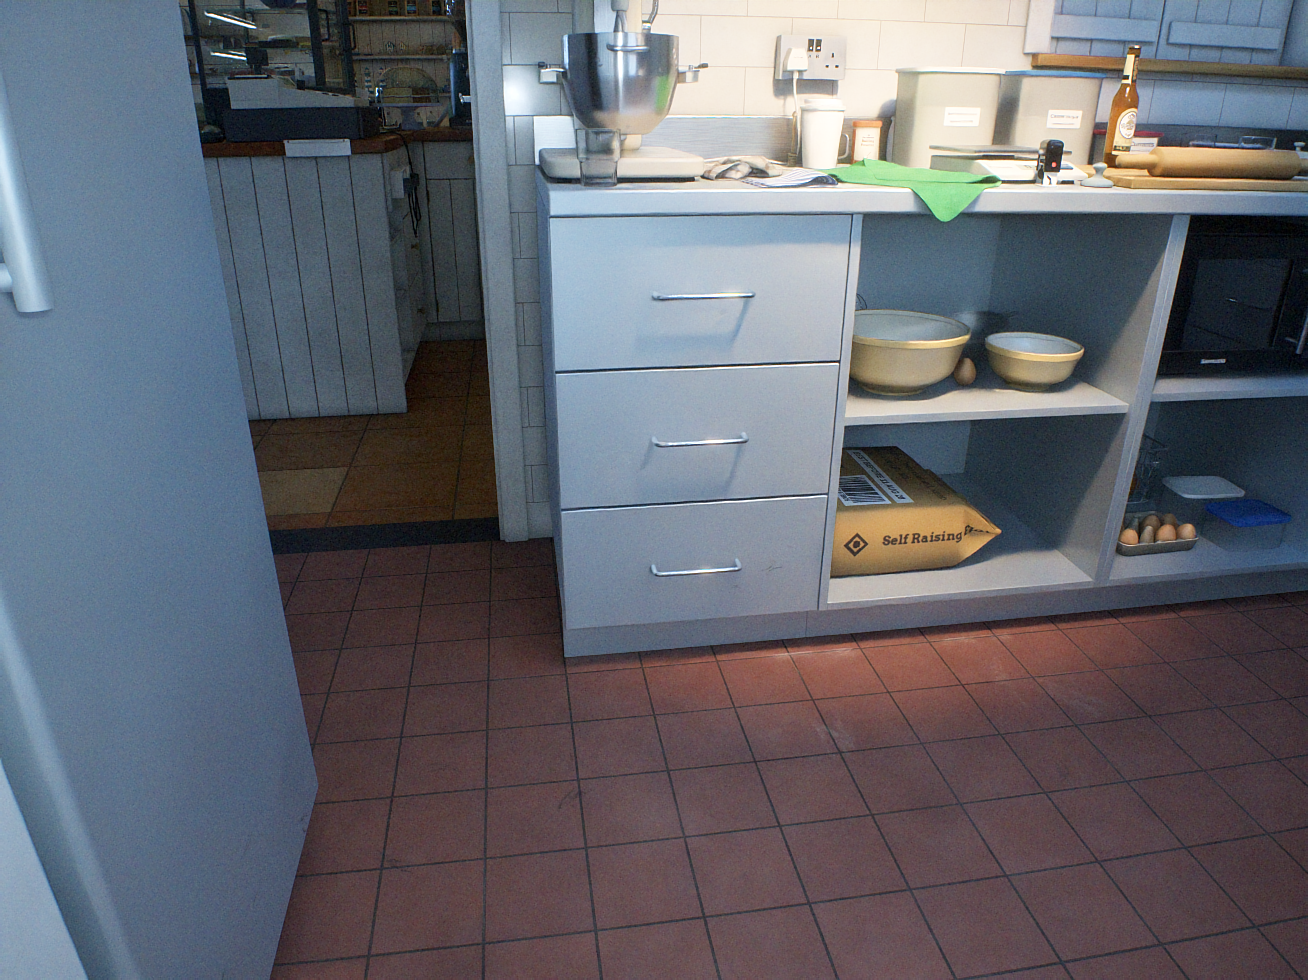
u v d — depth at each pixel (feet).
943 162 5.576
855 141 6.215
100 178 2.430
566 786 4.747
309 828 4.442
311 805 4.333
